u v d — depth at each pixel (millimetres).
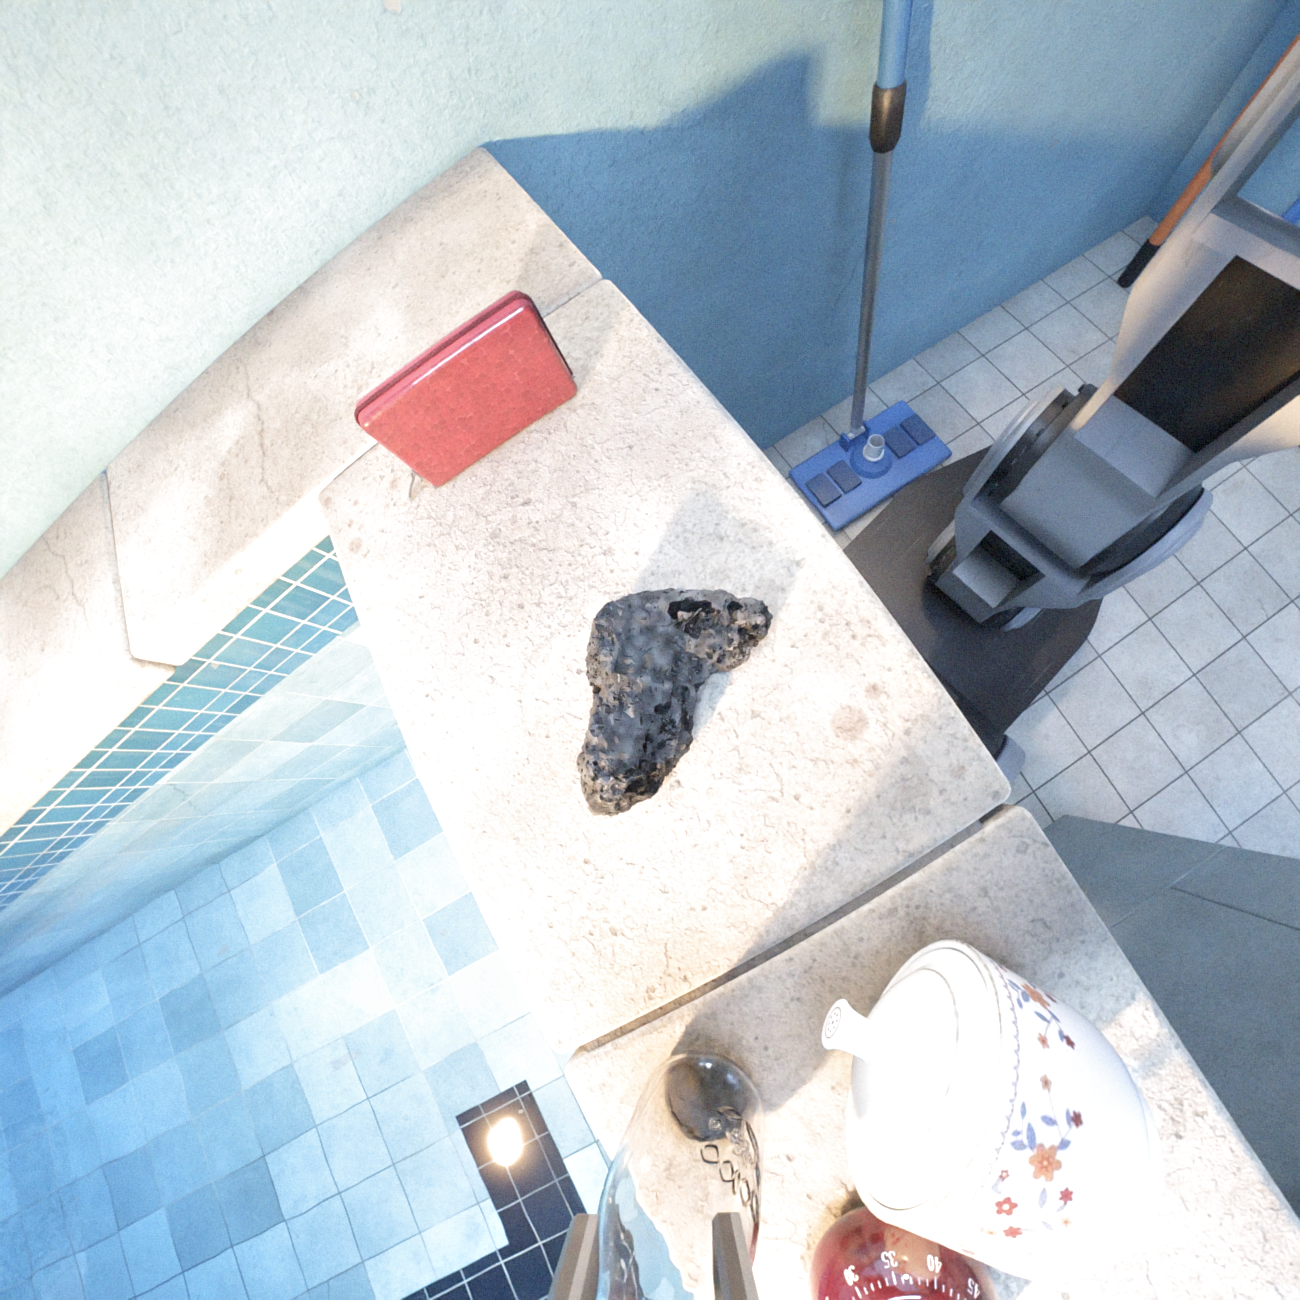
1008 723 835
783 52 466
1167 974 442
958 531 592
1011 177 783
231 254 387
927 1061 152
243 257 393
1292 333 241
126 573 411
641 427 311
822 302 851
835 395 1150
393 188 413
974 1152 124
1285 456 937
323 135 355
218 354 445
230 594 401
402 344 376
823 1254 192
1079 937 211
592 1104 244
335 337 400
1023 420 430
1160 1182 129
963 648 875
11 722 420
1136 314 270
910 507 940
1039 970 213
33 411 388
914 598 909
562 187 489
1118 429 358
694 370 851
